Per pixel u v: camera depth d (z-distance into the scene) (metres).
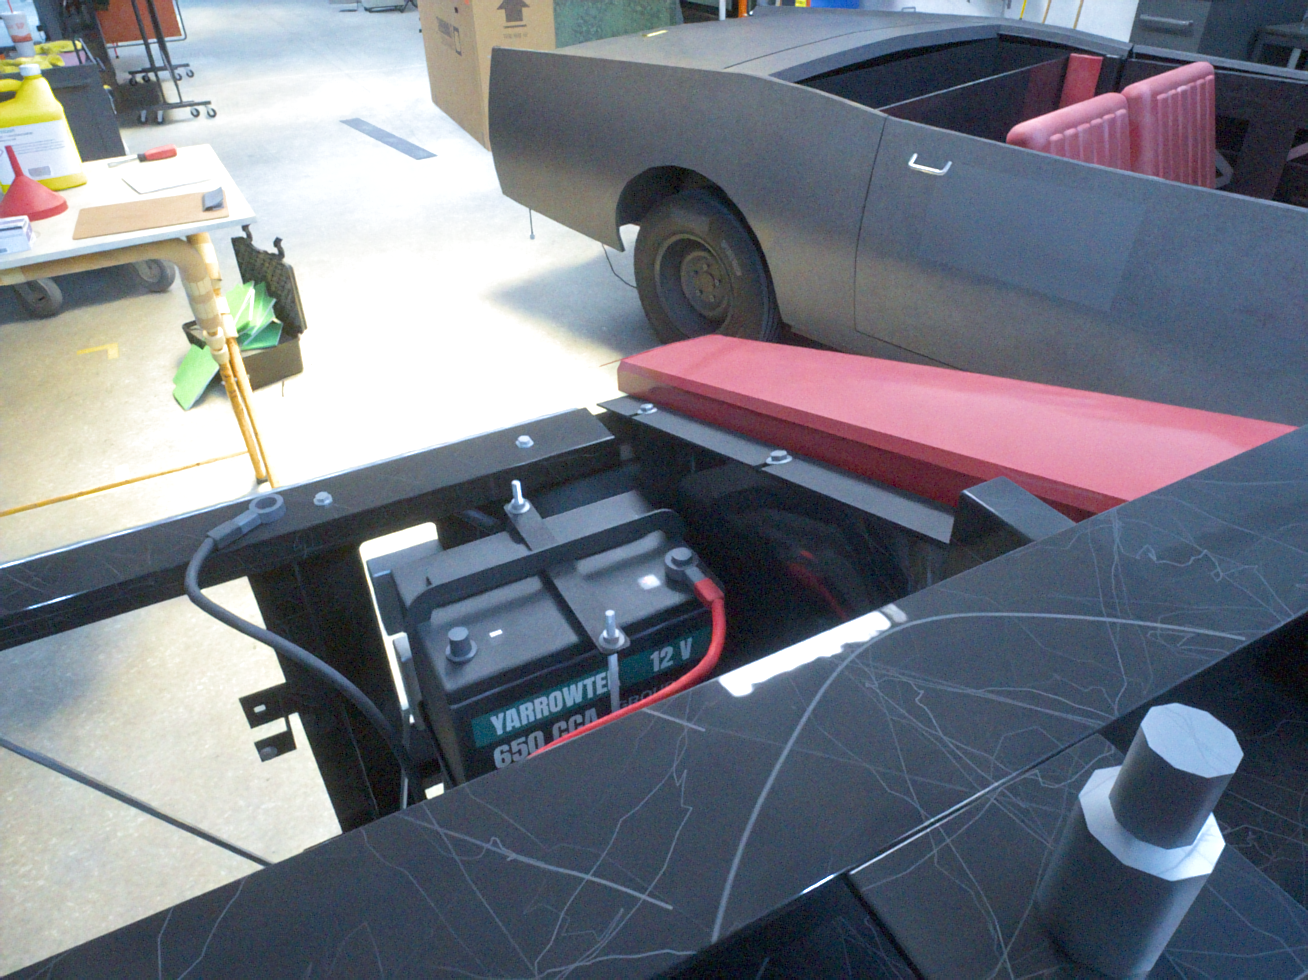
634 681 0.816
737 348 0.990
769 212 2.918
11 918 1.749
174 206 2.038
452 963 0.157
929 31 3.431
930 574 0.558
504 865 0.172
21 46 4.066
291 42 10.444
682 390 0.908
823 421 0.707
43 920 1.745
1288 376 2.013
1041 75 3.518
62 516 2.844
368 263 4.596
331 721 1.066
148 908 1.765
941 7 7.544
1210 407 2.176
